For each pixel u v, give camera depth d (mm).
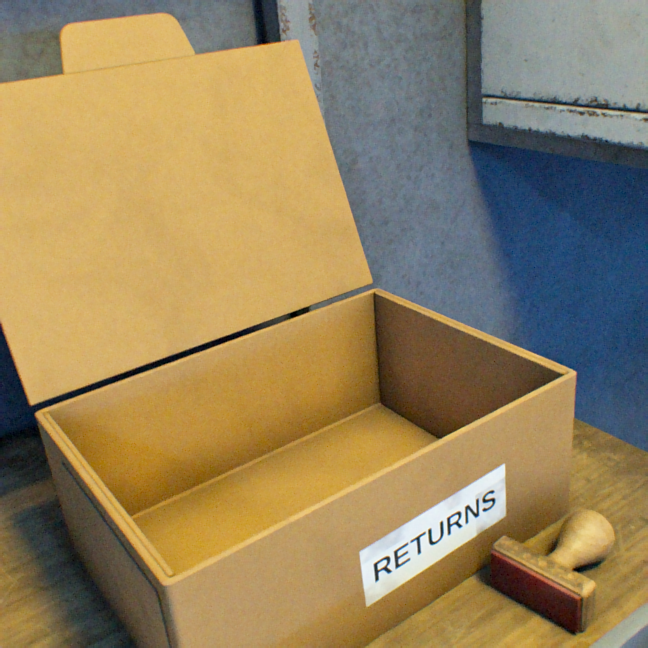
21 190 501
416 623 450
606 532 469
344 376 635
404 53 826
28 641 463
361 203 853
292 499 559
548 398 470
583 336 1181
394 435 623
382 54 810
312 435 632
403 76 835
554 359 1155
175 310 547
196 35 688
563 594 427
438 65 858
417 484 421
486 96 862
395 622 447
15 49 607
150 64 551
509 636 436
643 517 516
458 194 936
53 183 511
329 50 772
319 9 751
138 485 551
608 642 366
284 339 588
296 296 597
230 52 583
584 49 739
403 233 903
